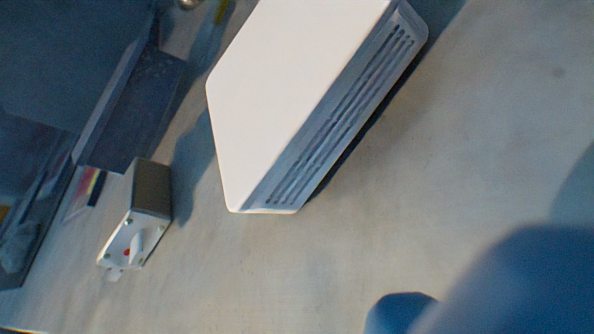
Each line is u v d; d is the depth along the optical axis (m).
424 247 0.100
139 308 0.205
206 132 0.251
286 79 0.140
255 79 0.161
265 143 0.130
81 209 0.387
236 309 0.145
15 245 0.506
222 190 0.197
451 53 0.124
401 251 0.104
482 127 0.103
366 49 0.119
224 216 0.184
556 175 0.084
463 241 0.093
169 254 0.208
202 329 0.155
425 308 0.067
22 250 0.507
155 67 0.347
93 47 0.672
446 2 0.138
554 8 0.104
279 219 0.151
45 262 0.433
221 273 0.163
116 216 0.225
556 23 0.101
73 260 0.349
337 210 0.130
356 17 0.124
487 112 0.104
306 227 0.137
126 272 0.242
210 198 0.203
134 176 0.238
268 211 0.132
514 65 0.105
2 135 0.960
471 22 0.124
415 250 0.101
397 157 0.121
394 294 0.072
